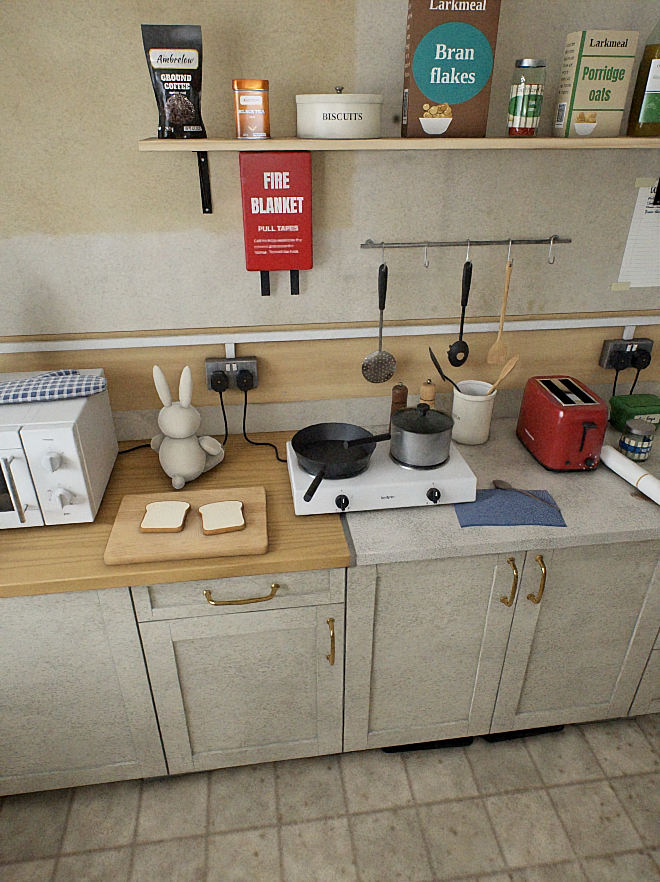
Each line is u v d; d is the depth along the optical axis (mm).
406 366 1818
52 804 1743
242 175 1479
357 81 1451
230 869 1593
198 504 1479
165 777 1804
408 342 1781
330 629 1470
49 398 1407
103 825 1691
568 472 1655
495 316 1783
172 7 1334
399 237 1643
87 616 1389
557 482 1610
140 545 1338
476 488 1584
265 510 1458
